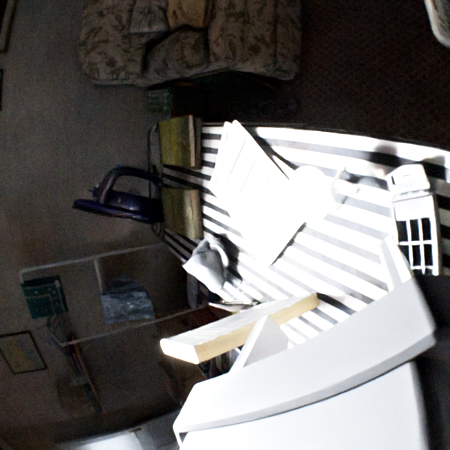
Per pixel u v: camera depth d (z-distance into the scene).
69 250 1.766
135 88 1.708
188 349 0.304
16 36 1.106
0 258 1.463
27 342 1.681
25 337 1.665
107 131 1.699
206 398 0.086
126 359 2.284
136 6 1.075
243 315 0.424
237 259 0.563
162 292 2.309
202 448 0.064
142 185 1.956
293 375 0.067
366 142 0.300
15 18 1.043
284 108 1.338
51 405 1.911
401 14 0.743
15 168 1.402
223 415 0.071
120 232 1.958
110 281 1.824
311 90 1.235
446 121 0.745
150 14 1.096
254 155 0.453
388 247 0.110
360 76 1.002
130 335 2.242
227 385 0.085
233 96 1.585
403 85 0.854
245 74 1.259
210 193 0.610
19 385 1.682
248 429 0.062
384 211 0.295
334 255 0.367
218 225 0.602
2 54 1.097
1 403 1.568
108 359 2.173
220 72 1.284
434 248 0.226
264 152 0.439
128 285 1.841
